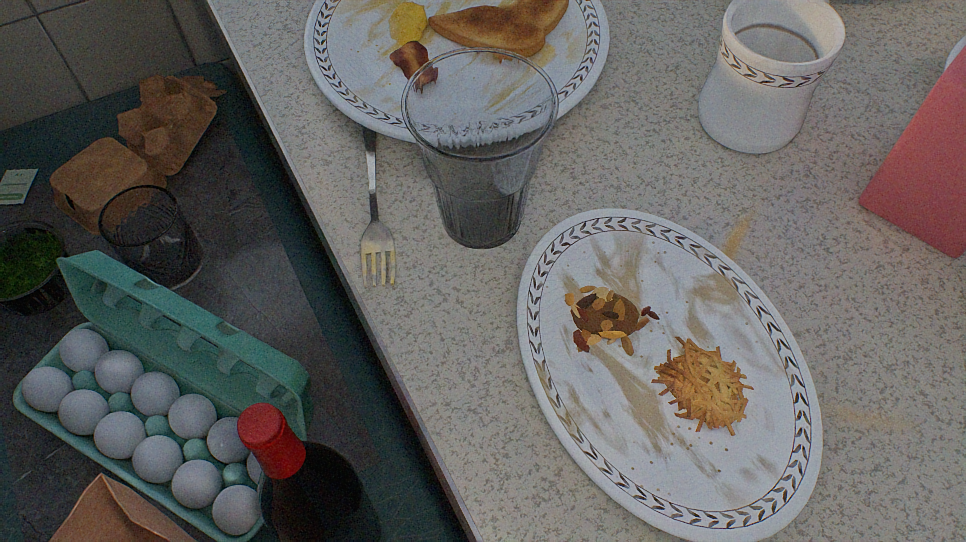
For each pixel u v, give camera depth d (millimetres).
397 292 521
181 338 721
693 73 634
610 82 629
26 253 838
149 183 917
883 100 617
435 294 521
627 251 523
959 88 451
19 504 731
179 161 936
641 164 582
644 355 484
